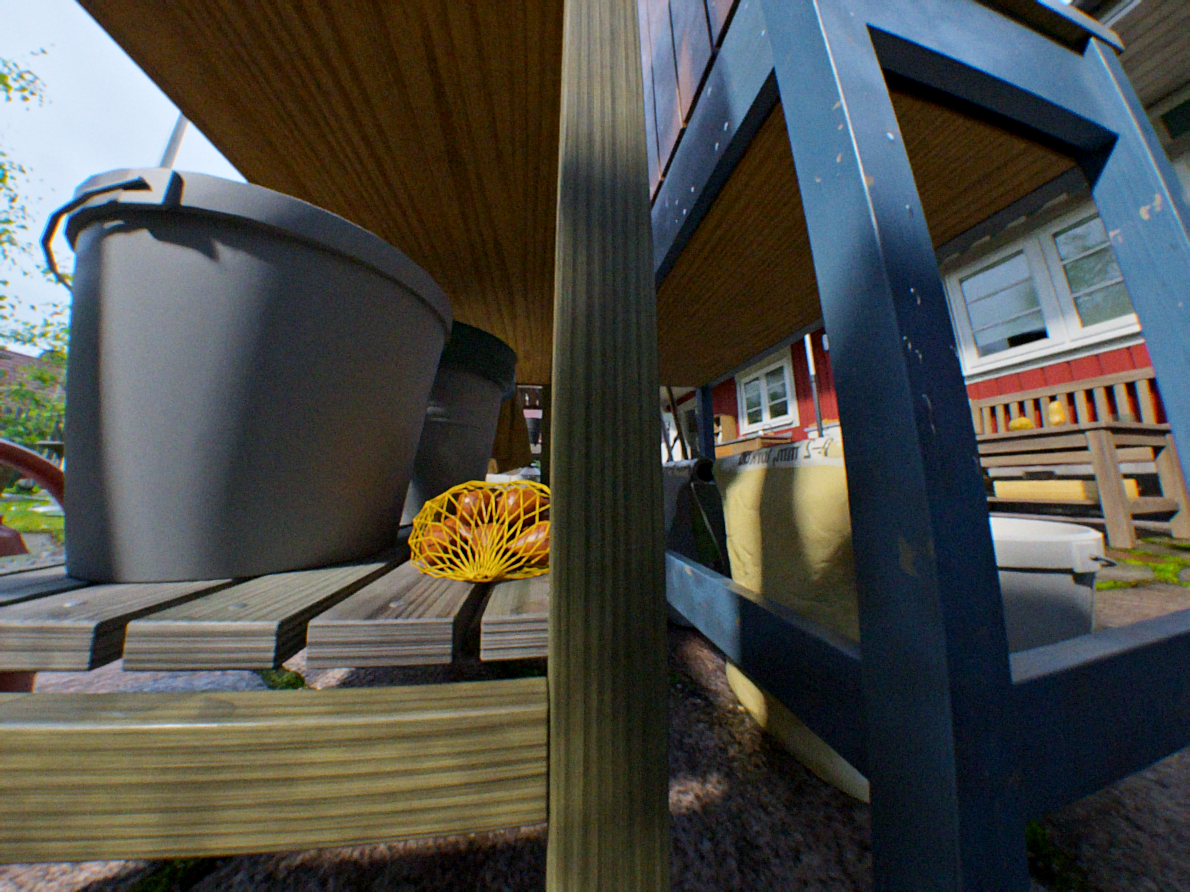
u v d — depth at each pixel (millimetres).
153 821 93
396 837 104
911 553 150
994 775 127
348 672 417
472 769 112
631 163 157
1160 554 880
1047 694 152
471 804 110
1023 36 285
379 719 111
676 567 450
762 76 278
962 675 132
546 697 126
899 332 159
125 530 172
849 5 210
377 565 239
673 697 380
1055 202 1911
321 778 104
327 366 228
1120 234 295
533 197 450
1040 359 2102
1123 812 204
